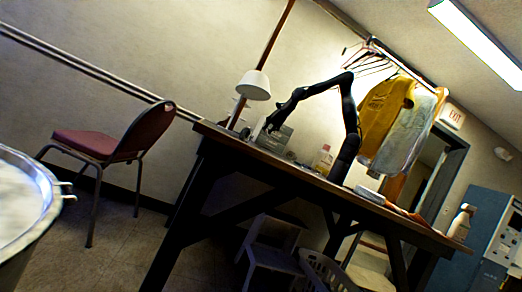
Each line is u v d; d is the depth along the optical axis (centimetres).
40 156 114.3
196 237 93.2
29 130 150.9
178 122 176.1
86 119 159.0
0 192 30.5
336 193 98.5
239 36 180.6
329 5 198.3
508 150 290.8
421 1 157.5
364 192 115.3
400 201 600.3
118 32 157.7
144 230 149.3
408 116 161.9
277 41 189.6
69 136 118.8
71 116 156.4
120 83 161.4
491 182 289.6
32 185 35.0
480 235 243.5
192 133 180.1
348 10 197.9
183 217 90.6
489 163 283.8
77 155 115.2
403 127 162.0
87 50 154.1
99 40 155.3
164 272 91.3
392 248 124.6
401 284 130.1
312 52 199.5
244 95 119.0
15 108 147.4
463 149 268.6
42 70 148.8
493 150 282.8
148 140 143.1
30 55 146.1
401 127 162.4
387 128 146.4
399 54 222.8
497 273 242.9
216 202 192.7
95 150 118.4
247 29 181.6
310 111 206.2
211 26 173.9
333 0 194.8
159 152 175.1
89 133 138.3
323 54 202.6
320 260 185.2
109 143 137.7
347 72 133.0
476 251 240.7
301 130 206.2
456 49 183.8
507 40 155.6
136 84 164.8
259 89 107.3
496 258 239.0
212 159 87.1
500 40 158.0
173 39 167.8
